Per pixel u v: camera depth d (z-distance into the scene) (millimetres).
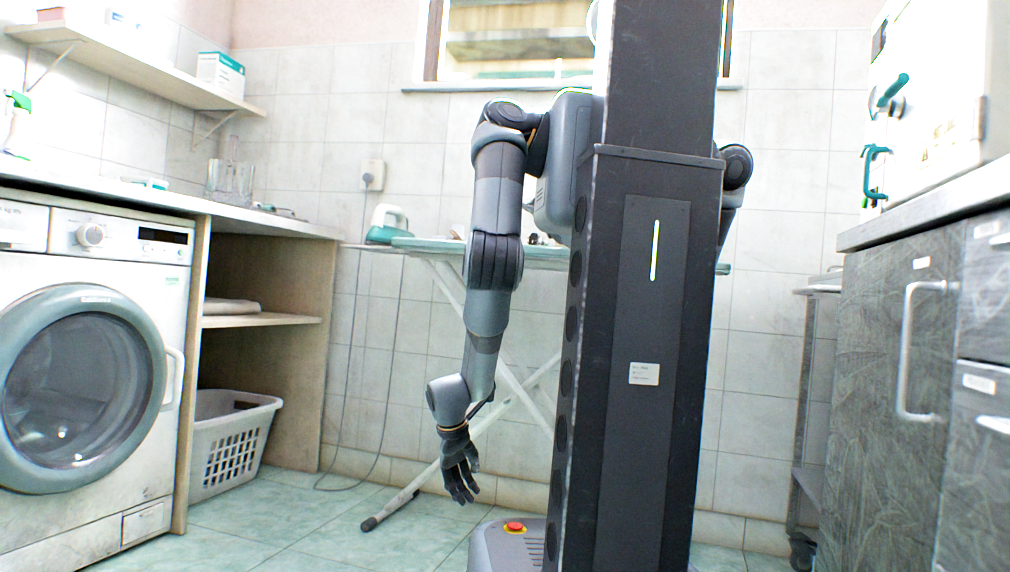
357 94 2159
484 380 1078
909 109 870
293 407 2130
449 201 2046
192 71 2163
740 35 1795
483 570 984
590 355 858
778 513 1727
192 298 1523
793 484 1626
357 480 2083
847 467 969
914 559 677
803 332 1724
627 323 864
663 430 874
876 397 863
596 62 947
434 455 2034
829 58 1723
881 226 860
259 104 2278
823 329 1709
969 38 683
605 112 876
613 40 875
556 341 1928
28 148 1500
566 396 898
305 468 2109
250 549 1484
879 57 1030
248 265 2202
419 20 2101
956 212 624
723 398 1780
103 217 1260
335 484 2021
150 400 1376
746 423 1760
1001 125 638
